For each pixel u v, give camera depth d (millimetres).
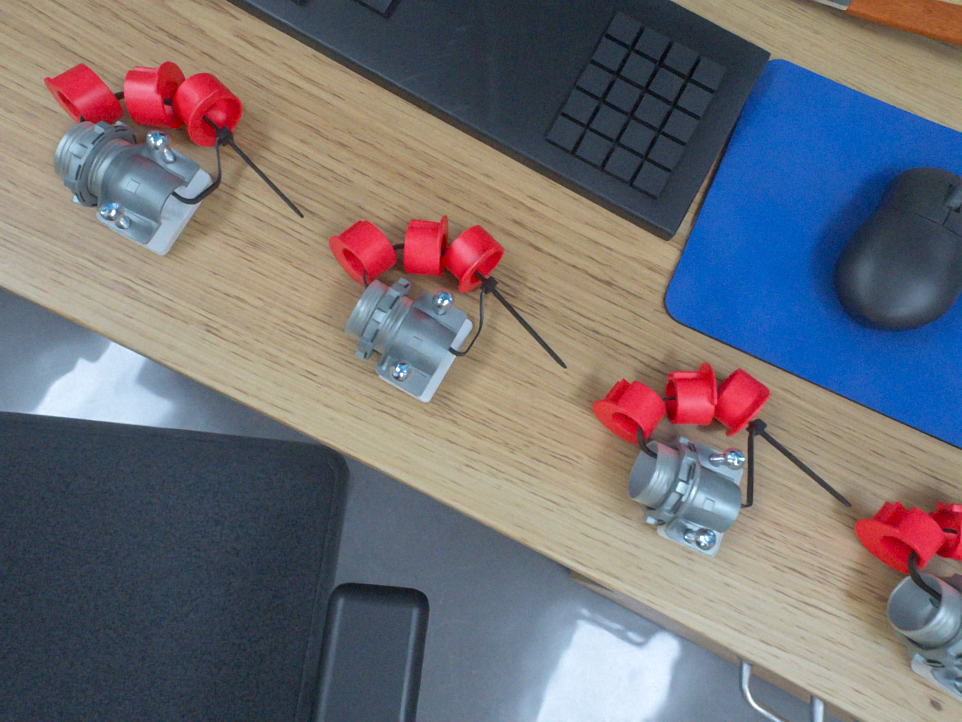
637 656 1084
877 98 474
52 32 426
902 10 468
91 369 1096
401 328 376
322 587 635
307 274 409
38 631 597
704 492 374
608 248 432
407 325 377
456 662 1056
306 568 632
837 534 407
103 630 600
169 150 387
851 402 426
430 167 432
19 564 609
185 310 398
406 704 421
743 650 388
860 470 417
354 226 392
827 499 411
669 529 379
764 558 400
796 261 438
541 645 1073
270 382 394
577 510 395
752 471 399
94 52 426
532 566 1097
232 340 397
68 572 611
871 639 396
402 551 1082
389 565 1076
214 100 392
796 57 476
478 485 393
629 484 390
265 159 422
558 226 432
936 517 406
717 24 475
